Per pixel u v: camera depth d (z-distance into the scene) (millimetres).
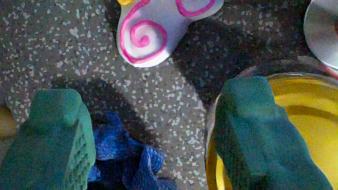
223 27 290
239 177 121
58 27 310
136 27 285
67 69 314
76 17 306
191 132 308
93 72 311
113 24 302
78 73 313
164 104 307
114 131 295
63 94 133
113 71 309
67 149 122
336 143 157
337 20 256
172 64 301
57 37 311
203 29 293
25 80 321
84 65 312
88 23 305
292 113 158
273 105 131
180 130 309
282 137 125
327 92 154
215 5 279
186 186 316
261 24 286
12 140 731
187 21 286
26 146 126
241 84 135
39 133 130
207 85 299
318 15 266
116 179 315
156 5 283
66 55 312
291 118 158
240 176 121
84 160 136
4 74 323
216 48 294
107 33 304
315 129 158
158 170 298
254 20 286
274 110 133
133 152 293
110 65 308
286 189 108
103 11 302
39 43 314
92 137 144
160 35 286
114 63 308
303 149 121
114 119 308
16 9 312
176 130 309
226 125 137
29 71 320
